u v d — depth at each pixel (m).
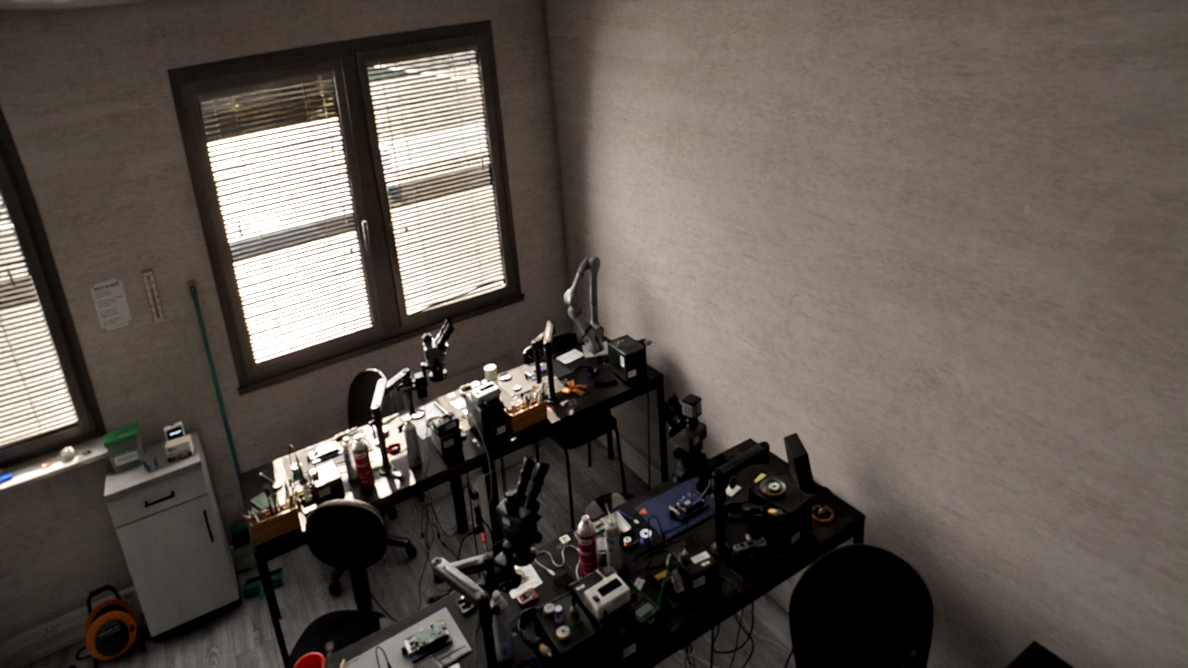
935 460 2.640
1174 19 1.742
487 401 3.608
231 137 3.633
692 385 3.938
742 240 3.315
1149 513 2.015
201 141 3.556
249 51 3.703
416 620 2.638
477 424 3.641
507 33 4.394
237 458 4.135
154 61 3.492
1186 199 1.788
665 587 2.587
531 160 4.665
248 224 3.808
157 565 3.656
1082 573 2.221
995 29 2.107
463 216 4.504
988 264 2.294
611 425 4.267
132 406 3.786
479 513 3.600
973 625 2.637
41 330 3.494
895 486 2.836
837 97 2.678
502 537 3.726
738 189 3.265
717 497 2.692
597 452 4.923
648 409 4.025
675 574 2.540
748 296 3.363
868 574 2.490
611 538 2.689
